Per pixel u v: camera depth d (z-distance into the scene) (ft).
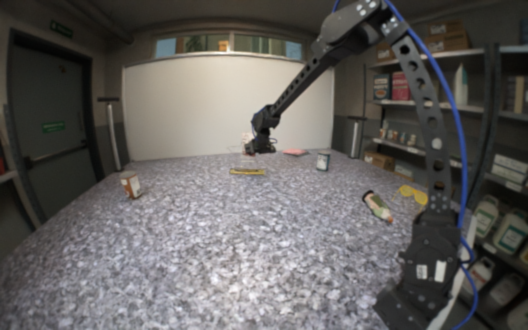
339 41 0.626
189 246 1.061
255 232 1.268
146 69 2.766
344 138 7.411
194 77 3.183
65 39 1.509
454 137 2.093
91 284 0.482
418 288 0.297
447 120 2.240
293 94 1.274
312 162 3.239
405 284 0.364
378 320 0.407
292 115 4.094
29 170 1.328
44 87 1.511
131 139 3.206
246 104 3.716
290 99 1.358
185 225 1.305
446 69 1.734
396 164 4.425
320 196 1.838
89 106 3.503
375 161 4.302
